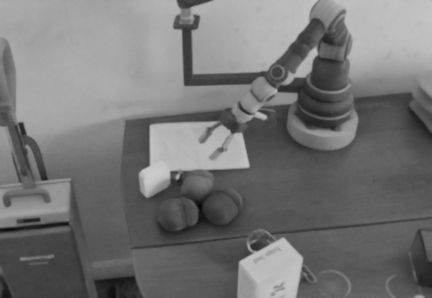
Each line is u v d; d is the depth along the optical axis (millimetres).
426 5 1355
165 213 1126
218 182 1258
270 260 904
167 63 1403
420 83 1332
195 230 1151
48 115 1478
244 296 940
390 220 1140
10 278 1422
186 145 1356
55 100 1449
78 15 1299
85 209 1722
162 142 1371
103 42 1350
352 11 1350
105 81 1423
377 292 1009
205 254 1101
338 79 1237
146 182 1200
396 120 1392
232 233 1138
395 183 1221
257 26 1355
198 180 1189
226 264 1078
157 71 1416
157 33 1346
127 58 1384
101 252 1863
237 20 1340
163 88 1452
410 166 1260
